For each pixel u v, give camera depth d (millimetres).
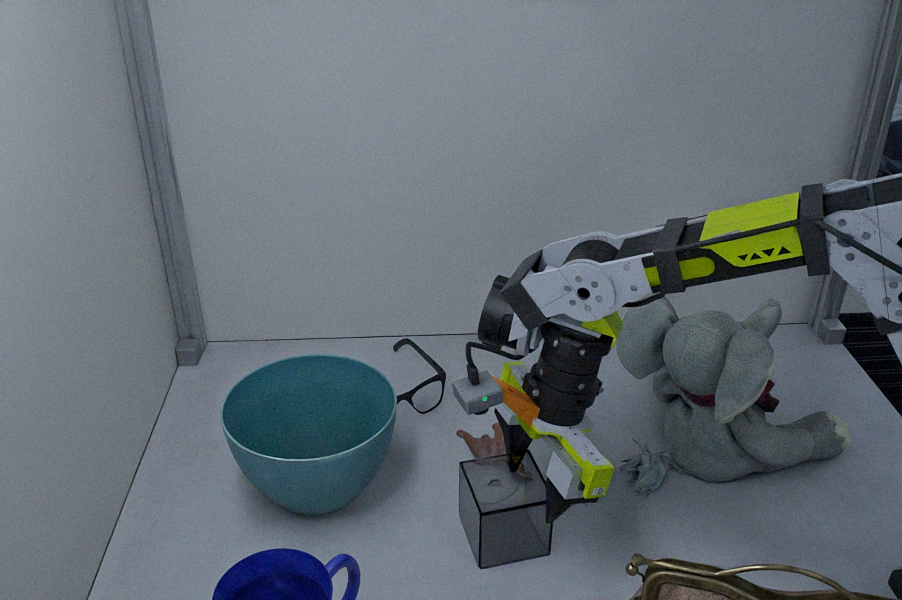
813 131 1060
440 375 1019
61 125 759
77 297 788
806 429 937
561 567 818
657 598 622
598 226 1114
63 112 764
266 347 1161
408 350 1154
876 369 1457
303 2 944
